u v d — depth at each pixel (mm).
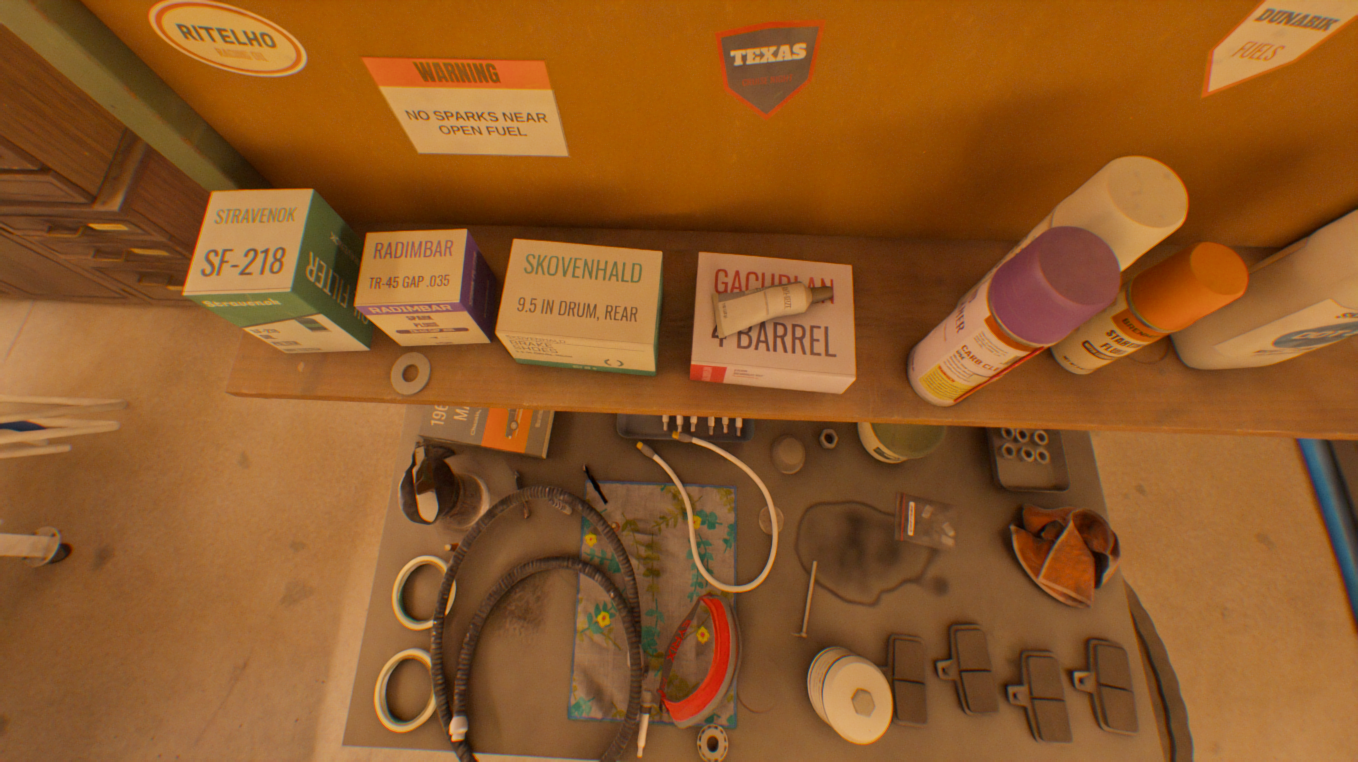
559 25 374
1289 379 531
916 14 356
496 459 878
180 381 1863
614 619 798
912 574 814
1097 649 765
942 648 781
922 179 502
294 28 386
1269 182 489
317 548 1679
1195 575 1622
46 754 1511
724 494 854
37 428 1592
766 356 499
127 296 1833
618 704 762
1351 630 1568
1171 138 445
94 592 1647
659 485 860
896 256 581
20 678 1574
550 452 881
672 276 577
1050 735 733
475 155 498
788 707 759
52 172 1268
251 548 1682
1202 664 1546
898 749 741
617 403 533
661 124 454
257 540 1690
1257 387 529
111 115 1393
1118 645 774
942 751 740
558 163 503
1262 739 1486
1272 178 484
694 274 577
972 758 737
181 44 402
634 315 481
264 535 1694
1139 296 443
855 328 555
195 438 1797
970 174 493
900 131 449
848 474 863
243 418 1818
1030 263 356
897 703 747
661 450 880
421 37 387
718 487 858
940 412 525
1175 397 527
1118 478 1716
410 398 537
